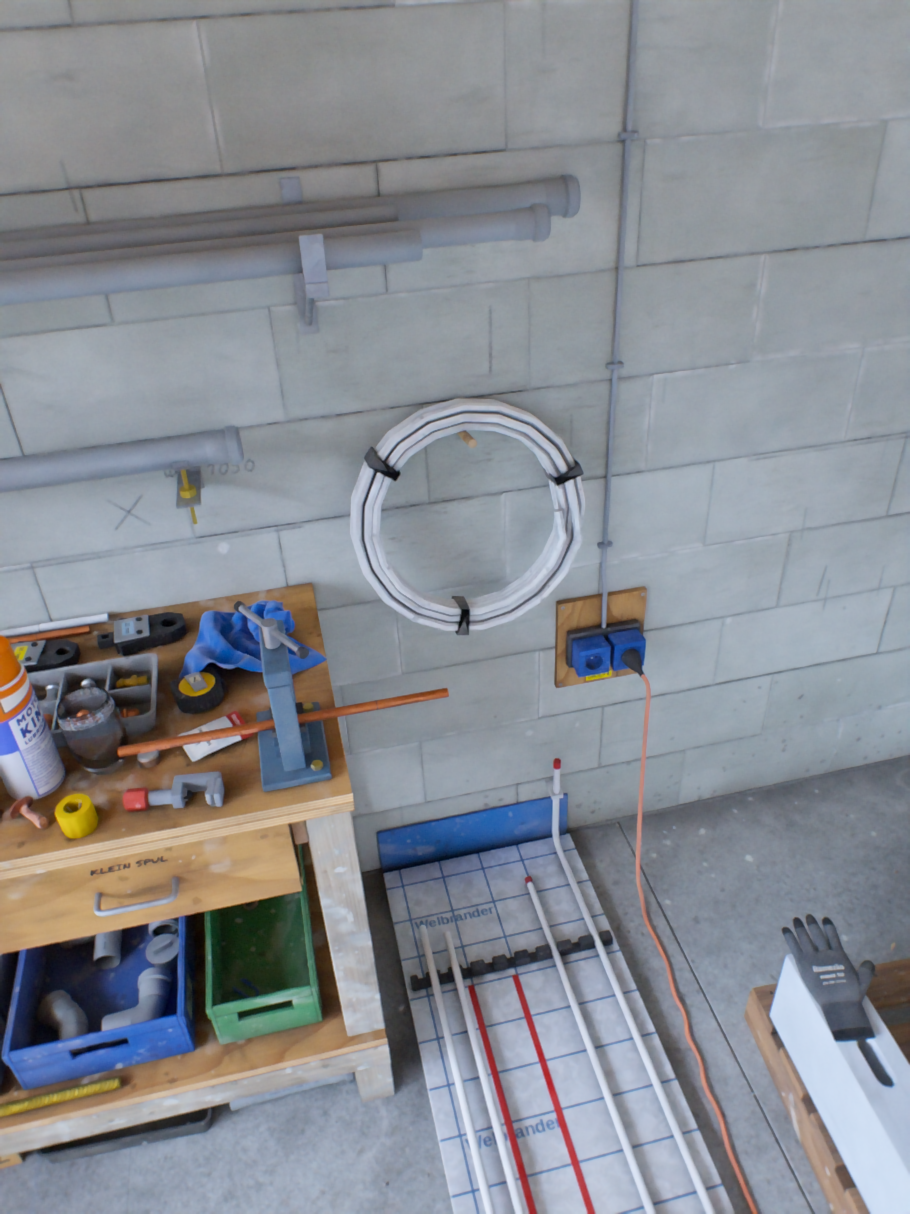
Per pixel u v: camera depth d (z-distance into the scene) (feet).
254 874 4.533
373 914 7.193
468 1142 5.662
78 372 4.834
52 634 5.426
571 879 7.185
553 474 5.483
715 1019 6.355
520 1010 6.370
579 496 5.573
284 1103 6.005
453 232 4.245
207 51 4.184
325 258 3.984
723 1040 6.228
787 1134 5.707
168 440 4.812
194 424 5.130
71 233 4.286
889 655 7.493
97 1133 5.392
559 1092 5.891
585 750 7.293
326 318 4.974
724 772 7.834
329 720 4.757
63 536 5.316
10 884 4.207
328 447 5.385
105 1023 5.461
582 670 6.432
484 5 4.332
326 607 5.999
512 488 5.820
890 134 5.117
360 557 5.400
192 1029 5.470
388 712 6.608
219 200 4.535
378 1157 5.704
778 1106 5.850
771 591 6.808
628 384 5.603
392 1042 6.321
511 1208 5.346
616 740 7.311
